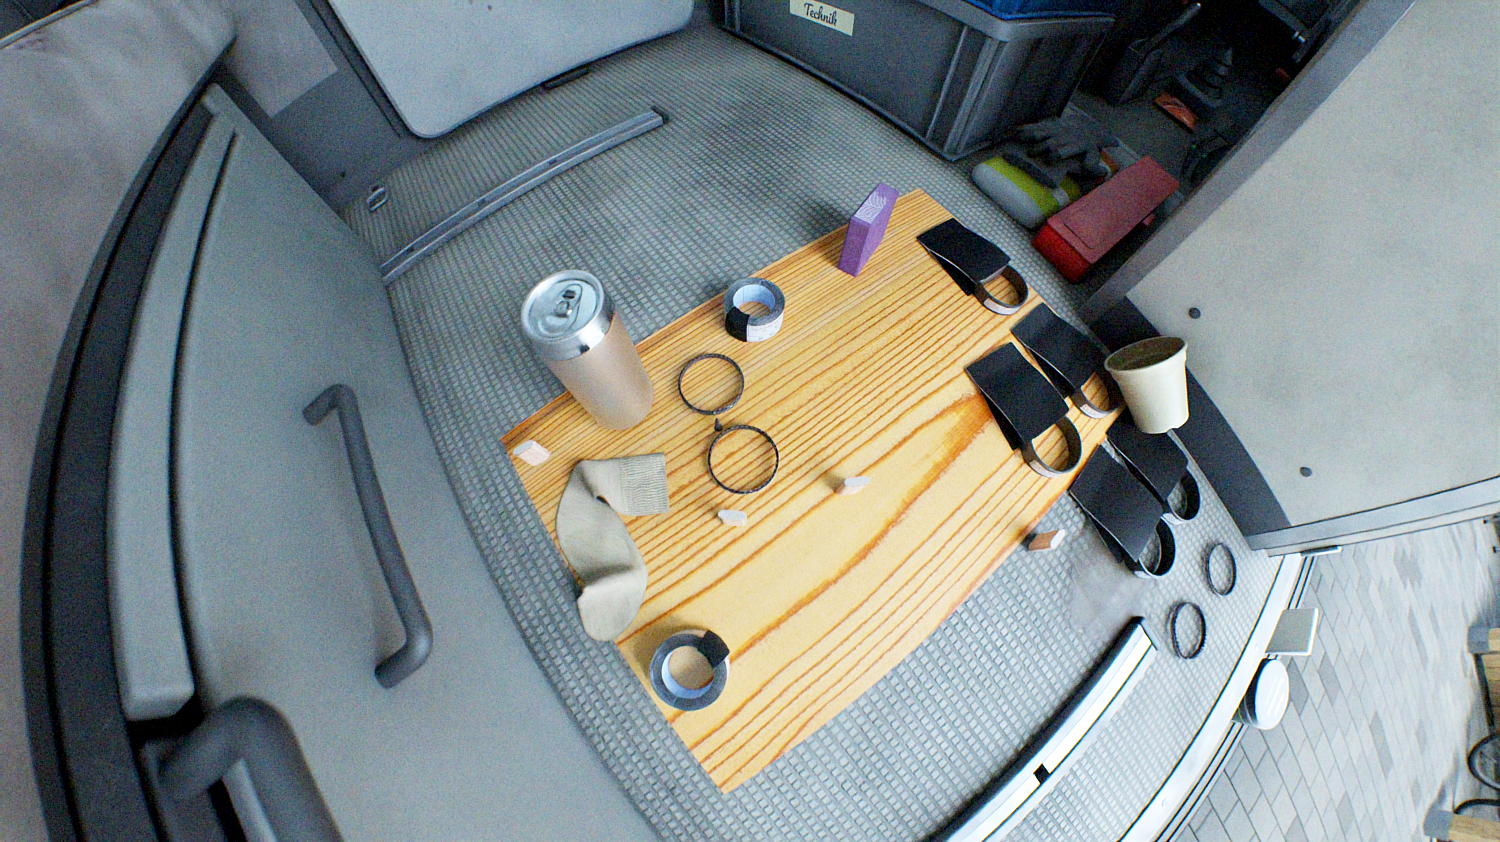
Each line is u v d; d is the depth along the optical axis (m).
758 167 0.517
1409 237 0.102
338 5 0.295
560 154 0.523
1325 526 0.244
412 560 0.241
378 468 0.258
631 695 0.325
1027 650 0.329
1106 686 0.302
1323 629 0.741
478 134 0.577
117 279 0.089
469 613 0.267
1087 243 0.427
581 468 0.369
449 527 0.312
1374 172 0.107
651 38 0.636
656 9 0.588
